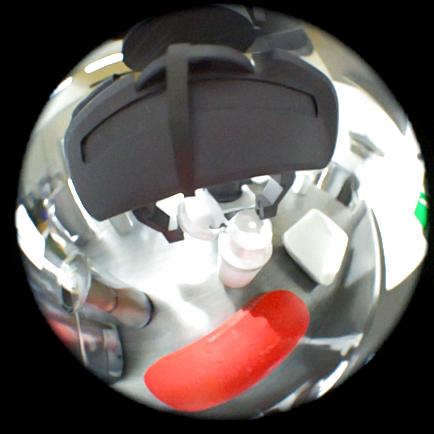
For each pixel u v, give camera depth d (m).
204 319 0.118
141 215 0.068
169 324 0.104
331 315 0.085
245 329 0.064
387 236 0.083
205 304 0.135
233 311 0.129
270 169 0.060
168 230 0.084
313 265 0.176
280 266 0.184
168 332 0.094
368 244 0.112
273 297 0.087
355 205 0.372
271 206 0.091
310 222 0.268
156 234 0.223
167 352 0.068
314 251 0.201
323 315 0.099
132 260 0.170
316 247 0.209
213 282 0.163
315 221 0.272
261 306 0.081
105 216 0.053
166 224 0.086
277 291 0.092
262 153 0.054
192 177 0.052
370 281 0.054
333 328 0.056
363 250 0.122
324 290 0.135
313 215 0.276
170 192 0.057
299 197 0.372
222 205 0.294
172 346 0.078
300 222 0.232
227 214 0.283
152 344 0.072
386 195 0.127
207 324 0.112
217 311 0.128
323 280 0.129
